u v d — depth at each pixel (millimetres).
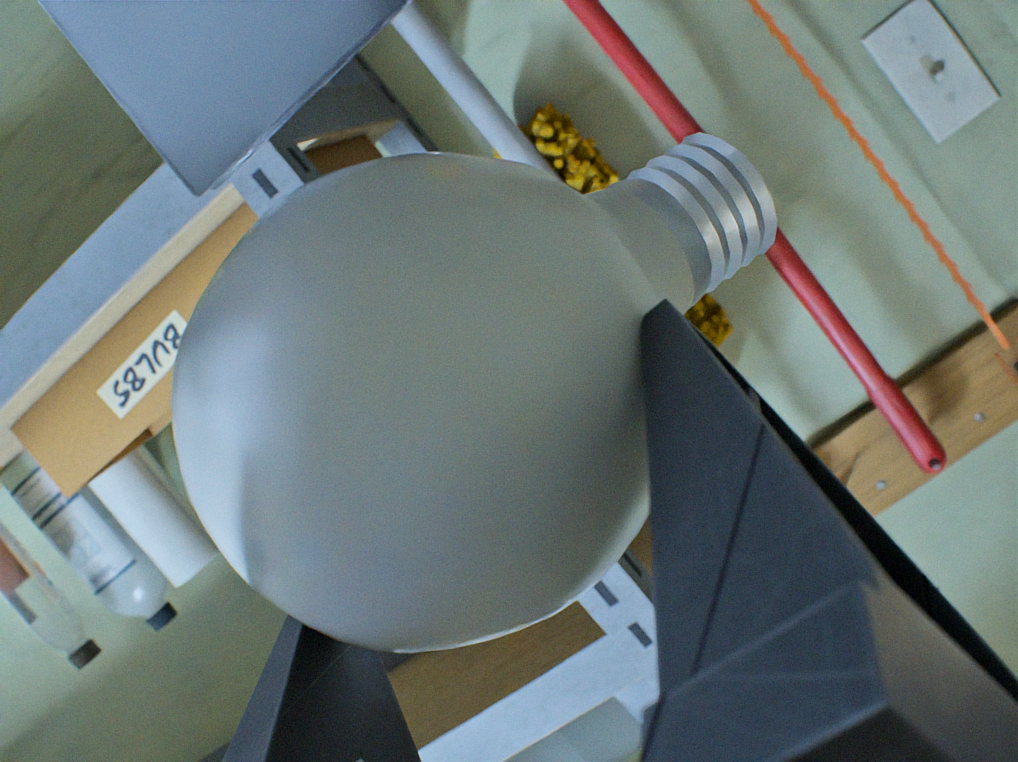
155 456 1162
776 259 928
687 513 123
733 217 192
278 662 186
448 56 788
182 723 1258
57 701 1283
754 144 977
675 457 133
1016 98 926
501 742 787
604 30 895
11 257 1127
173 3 508
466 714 902
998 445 1014
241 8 500
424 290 148
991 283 975
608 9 965
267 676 185
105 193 1089
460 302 147
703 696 97
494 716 782
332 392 146
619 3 962
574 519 155
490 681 932
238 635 1208
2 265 1131
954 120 936
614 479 158
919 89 934
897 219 974
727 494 120
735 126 975
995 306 980
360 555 149
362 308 147
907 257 982
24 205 1108
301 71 504
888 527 1054
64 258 1117
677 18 957
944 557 1053
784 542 107
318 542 150
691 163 194
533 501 150
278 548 153
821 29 939
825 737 83
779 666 92
